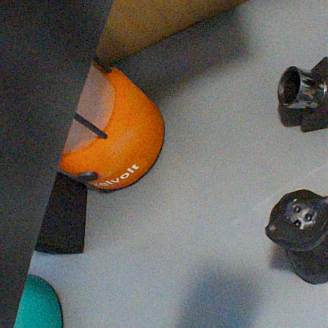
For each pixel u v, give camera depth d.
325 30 0.332
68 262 0.378
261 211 0.307
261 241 0.299
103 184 0.362
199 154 0.351
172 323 0.310
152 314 0.320
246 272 0.297
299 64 0.334
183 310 0.309
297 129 0.316
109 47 0.419
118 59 0.439
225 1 0.384
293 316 0.269
